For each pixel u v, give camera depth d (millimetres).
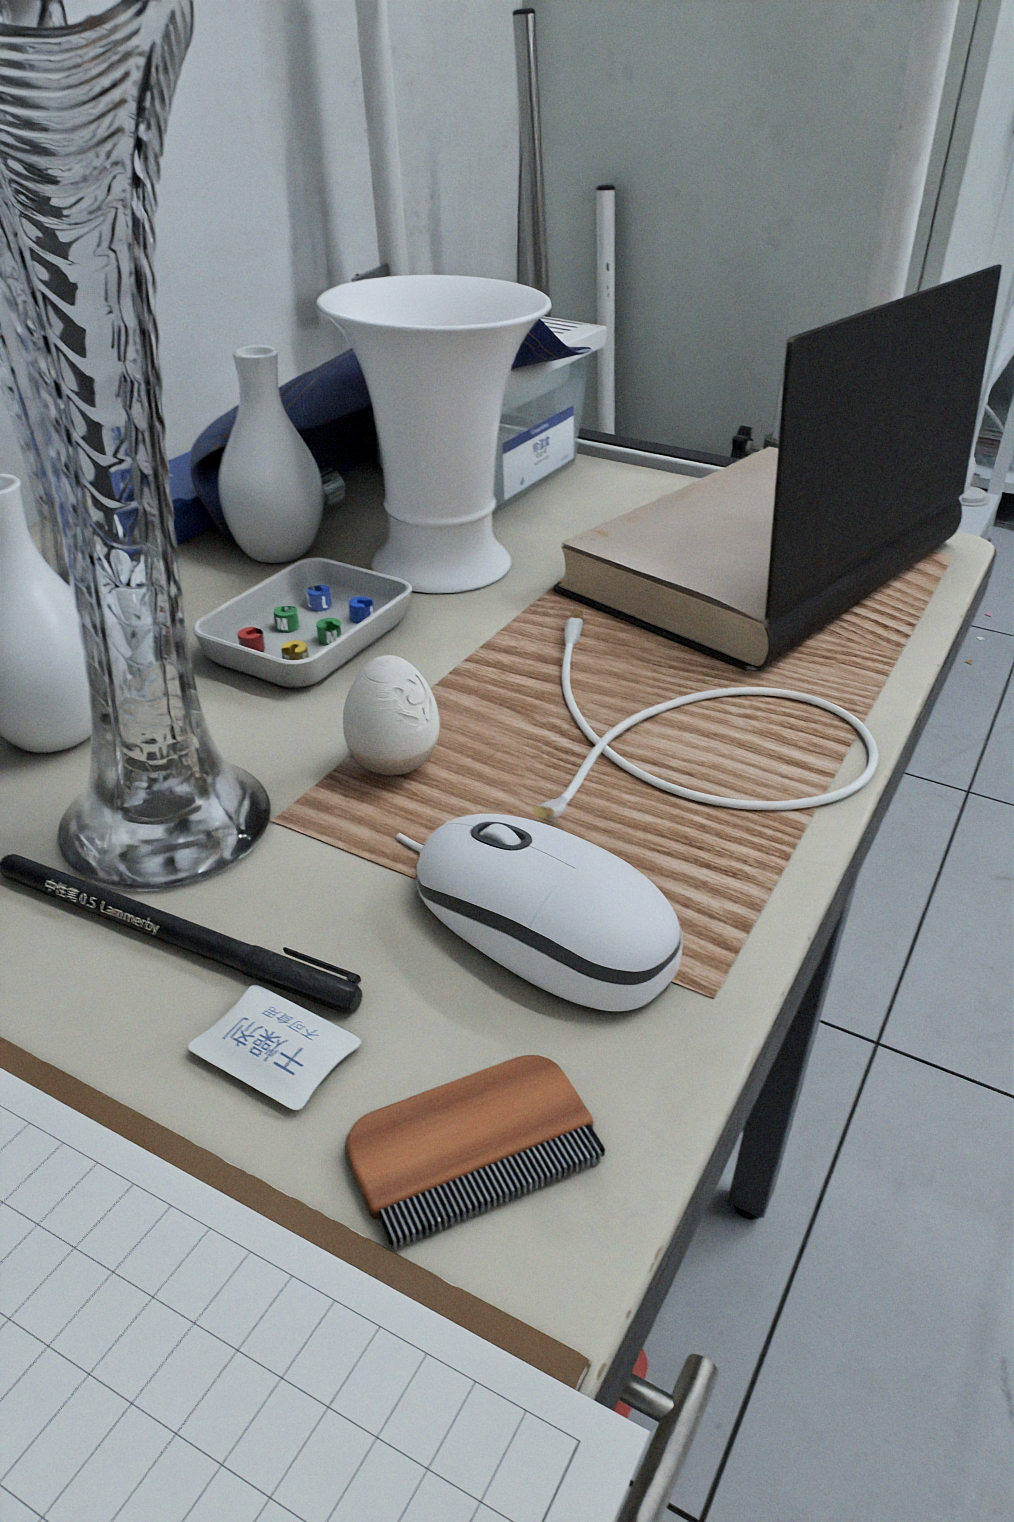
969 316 624
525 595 659
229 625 601
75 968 406
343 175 917
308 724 542
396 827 475
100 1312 297
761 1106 1042
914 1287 1090
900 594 665
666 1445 348
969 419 674
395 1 908
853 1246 1126
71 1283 303
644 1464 346
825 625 631
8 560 468
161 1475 264
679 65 1024
